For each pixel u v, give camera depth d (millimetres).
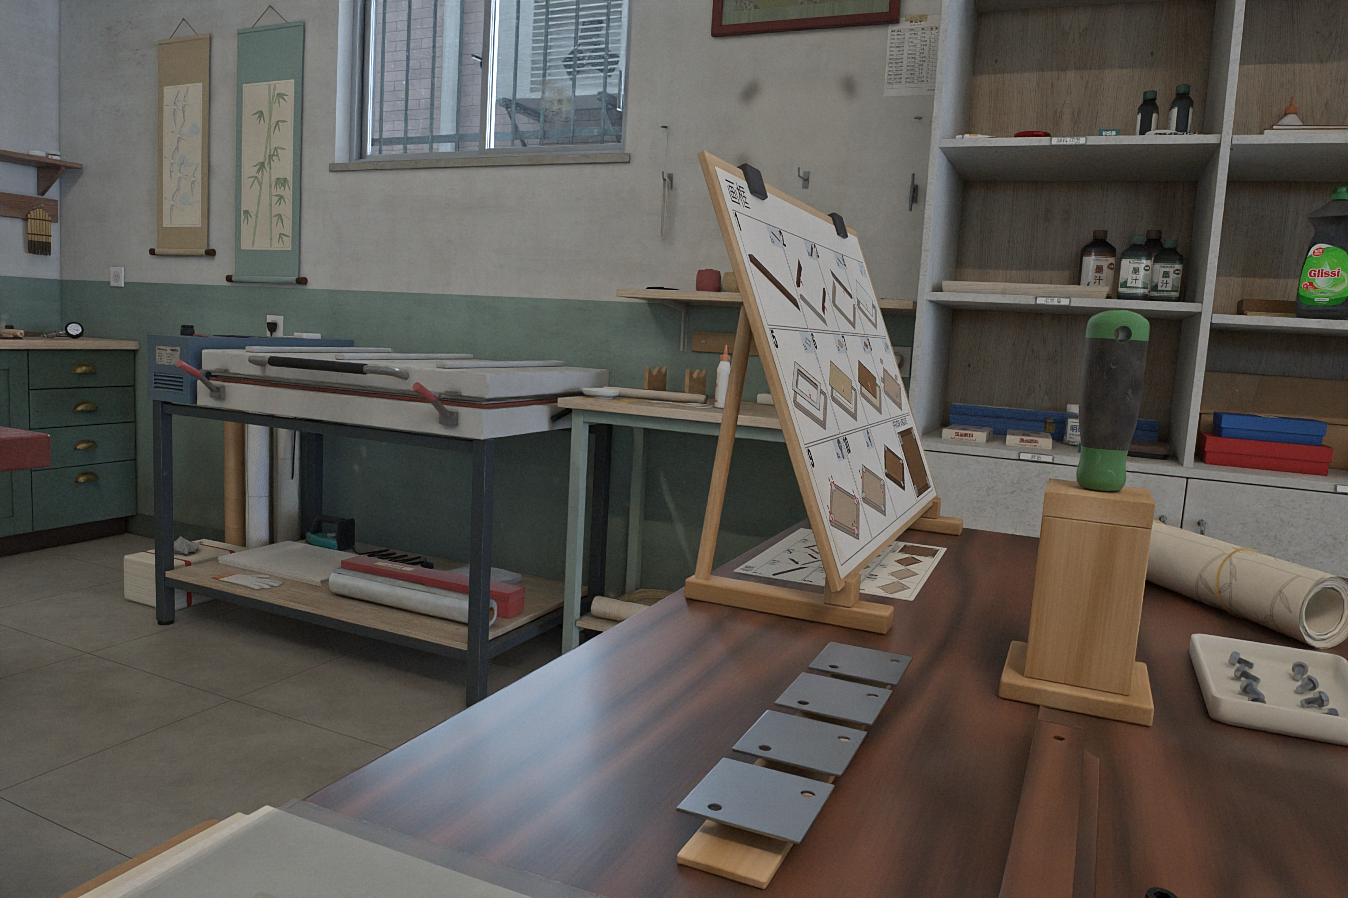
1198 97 2215
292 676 2563
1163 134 1894
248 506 3353
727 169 660
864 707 463
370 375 2456
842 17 2538
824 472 659
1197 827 385
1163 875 347
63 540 3761
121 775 1956
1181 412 2058
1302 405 2057
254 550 3117
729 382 661
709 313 2803
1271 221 2176
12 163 3835
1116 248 2323
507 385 2381
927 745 454
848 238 973
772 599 654
